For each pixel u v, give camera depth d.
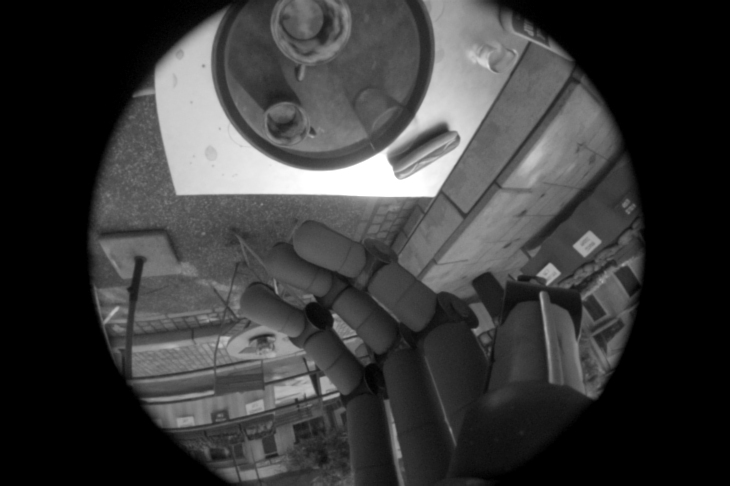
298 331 0.088
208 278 1.768
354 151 0.426
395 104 0.380
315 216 1.653
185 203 1.224
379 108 0.377
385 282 0.076
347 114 0.367
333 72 0.312
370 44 0.297
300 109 0.289
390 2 0.260
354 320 0.087
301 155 0.397
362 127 0.394
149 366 2.395
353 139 0.406
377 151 0.420
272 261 0.083
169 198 1.164
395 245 2.236
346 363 0.086
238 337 1.075
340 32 0.237
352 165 0.424
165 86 0.250
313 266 0.087
